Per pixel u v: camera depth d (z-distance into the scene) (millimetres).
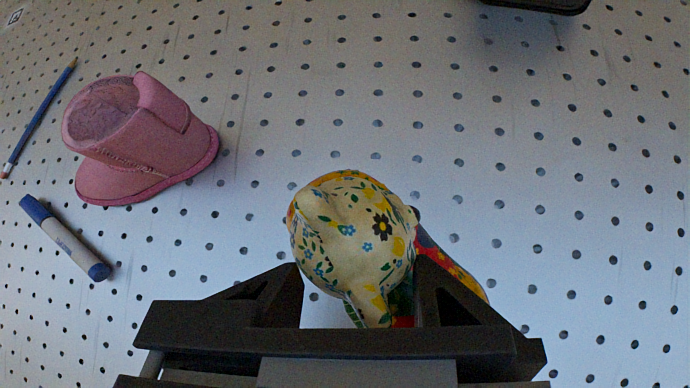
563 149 139
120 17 316
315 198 88
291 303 115
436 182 178
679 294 97
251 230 233
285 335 75
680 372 91
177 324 91
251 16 243
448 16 174
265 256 227
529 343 66
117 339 279
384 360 63
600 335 126
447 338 58
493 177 162
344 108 207
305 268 108
